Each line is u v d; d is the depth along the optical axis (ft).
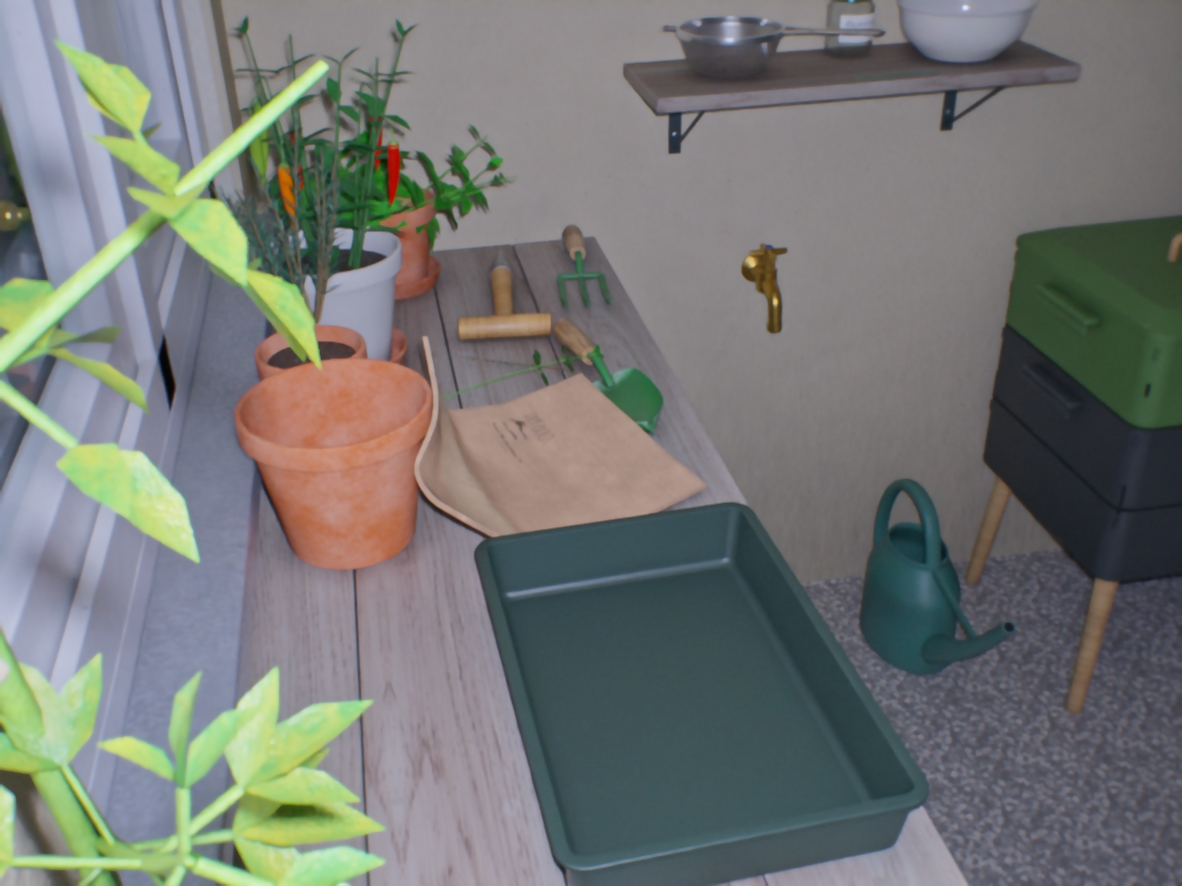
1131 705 6.600
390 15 5.492
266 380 3.442
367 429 3.609
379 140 4.242
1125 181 6.631
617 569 3.290
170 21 4.625
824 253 6.499
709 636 3.084
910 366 6.961
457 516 3.105
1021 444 6.652
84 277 0.860
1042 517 6.526
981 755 6.302
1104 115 6.412
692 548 3.316
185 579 2.983
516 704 2.638
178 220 0.787
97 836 1.088
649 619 3.149
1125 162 6.574
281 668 3.035
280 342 4.004
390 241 4.411
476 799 2.642
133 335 3.349
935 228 6.552
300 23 5.438
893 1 5.898
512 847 2.525
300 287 4.104
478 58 5.657
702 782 2.654
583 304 4.950
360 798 2.654
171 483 3.391
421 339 4.696
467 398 4.262
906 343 6.879
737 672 2.963
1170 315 5.453
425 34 5.560
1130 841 5.804
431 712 2.882
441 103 5.726
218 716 2.557
